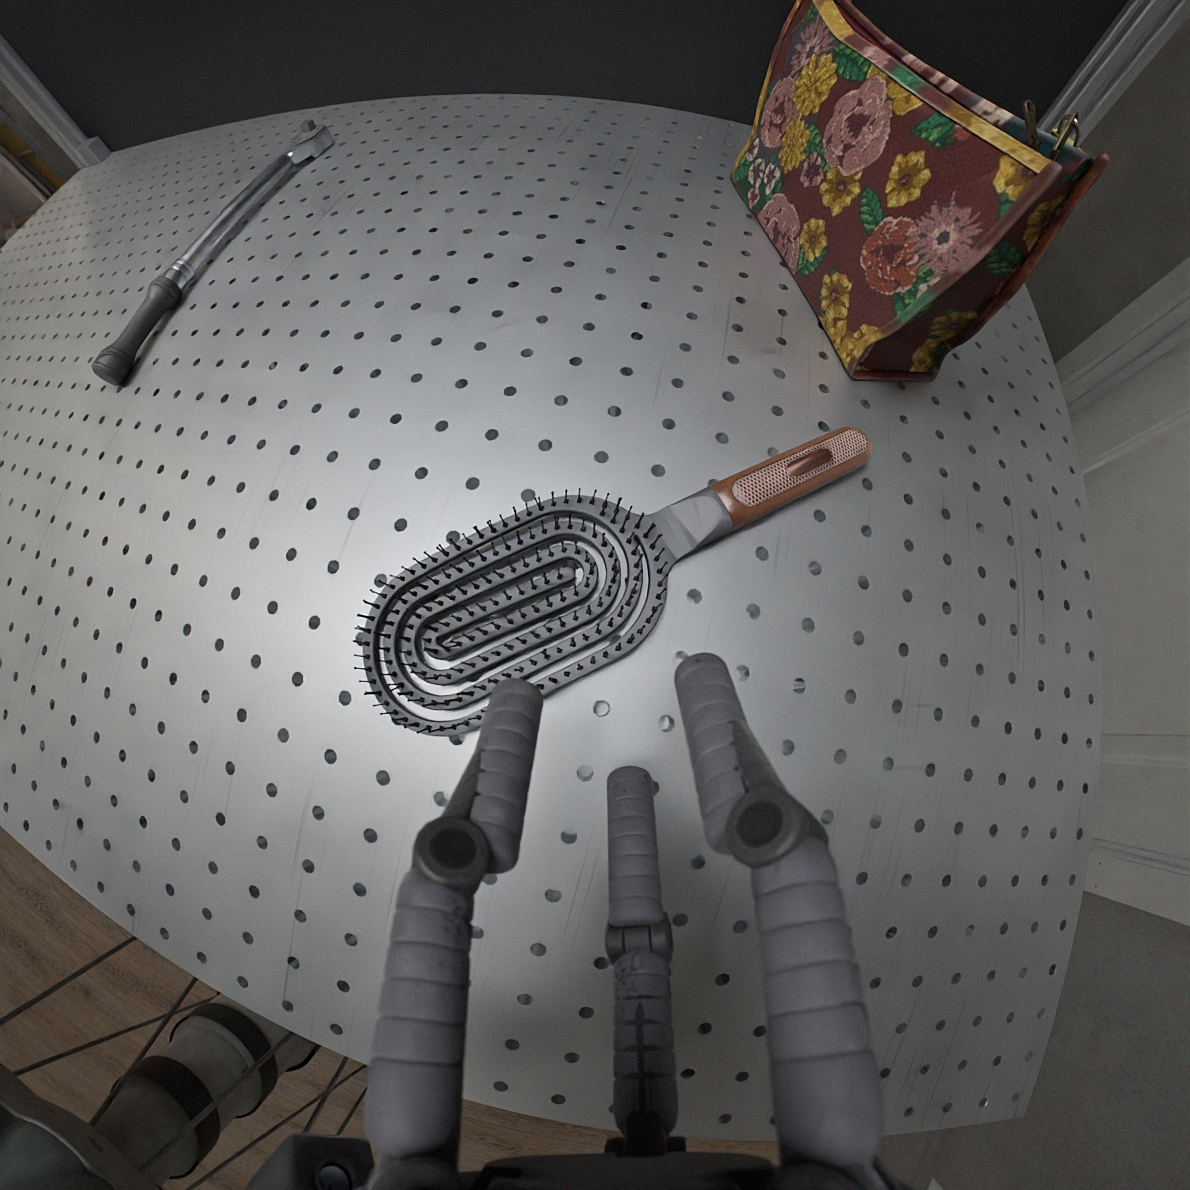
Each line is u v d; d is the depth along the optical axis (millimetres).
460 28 238
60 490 185
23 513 181
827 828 156
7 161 584
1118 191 467
